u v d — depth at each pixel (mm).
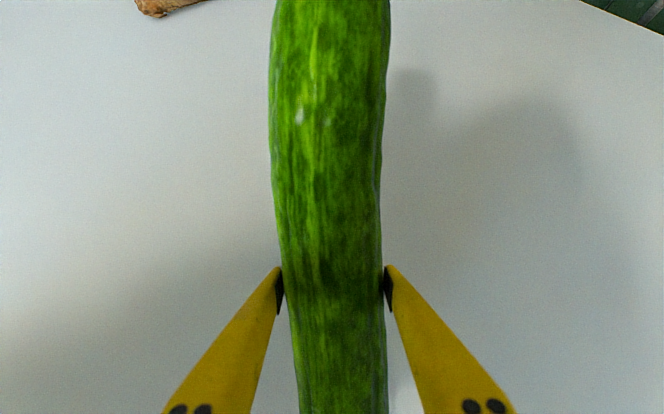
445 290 271
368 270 140
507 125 341
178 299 266
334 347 142
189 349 251
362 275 137
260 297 133
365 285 139
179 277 274
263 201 303
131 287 270
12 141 328
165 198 303
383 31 125
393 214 299
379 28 120
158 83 360
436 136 334
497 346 254
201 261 279
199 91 356
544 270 278
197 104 349
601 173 318
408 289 137
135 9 410
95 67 369
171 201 302
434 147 329
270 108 133
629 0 448
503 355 251
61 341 253
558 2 421
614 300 269
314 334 143
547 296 270
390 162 321
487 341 255
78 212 297
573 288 272
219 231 291
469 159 323
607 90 361
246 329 111
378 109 129
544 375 246
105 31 393
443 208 301
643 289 273
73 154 322
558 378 245
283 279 149
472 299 268
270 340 254
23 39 387
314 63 115
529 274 277
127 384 241
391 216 298
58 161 319
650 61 380
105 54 378
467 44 389
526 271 278
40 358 248
